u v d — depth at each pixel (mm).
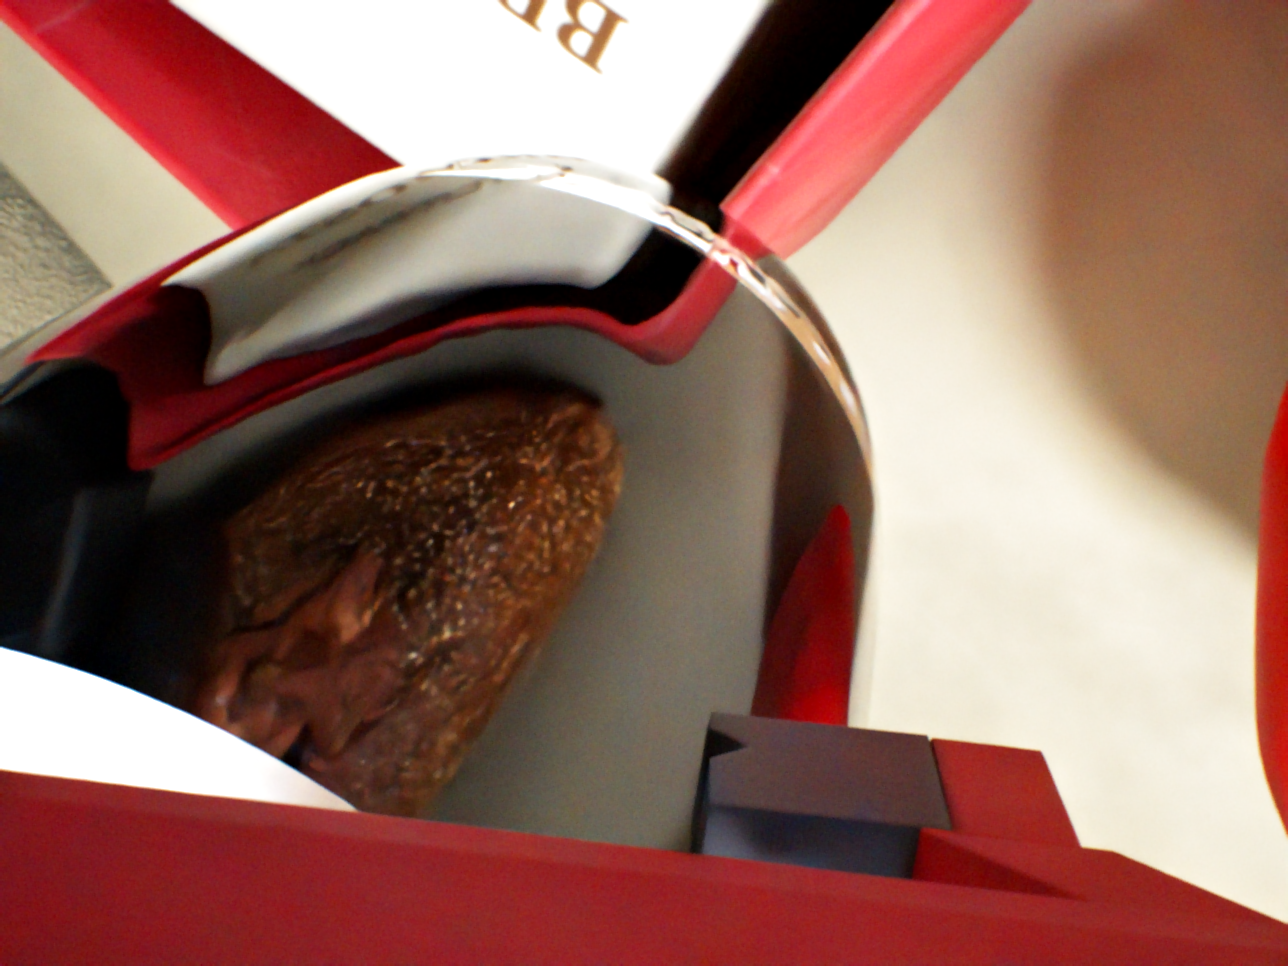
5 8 339
